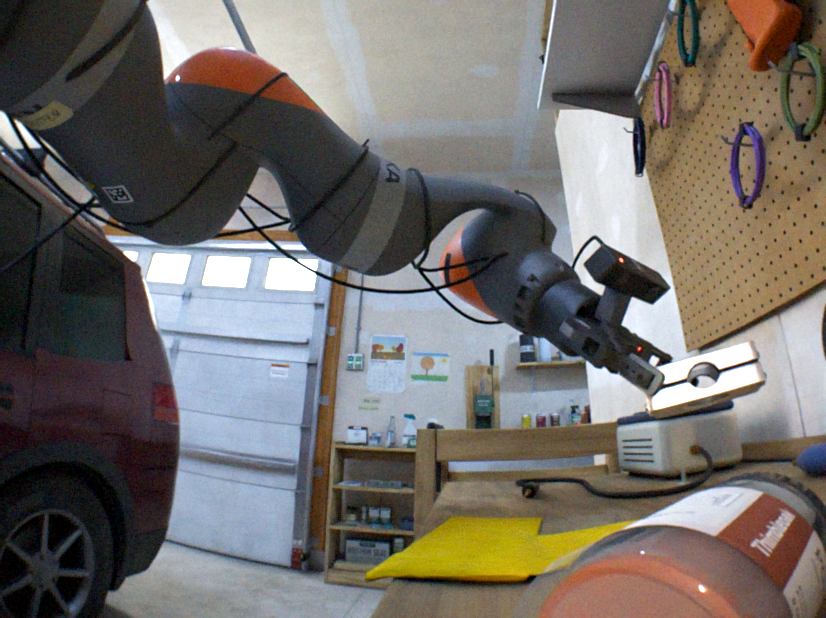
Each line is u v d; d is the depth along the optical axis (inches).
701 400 13.59
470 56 112.56
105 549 40.70
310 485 99.33
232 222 150.19
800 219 19.64
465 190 20.63
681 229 34.03
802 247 19.39
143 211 13.24
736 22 24.83
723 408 22.02
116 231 147.87
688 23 31.35
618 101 43.94
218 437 107.19
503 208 21.21
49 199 51.34
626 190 49.65
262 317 127.34
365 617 63.75
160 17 98.61
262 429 108.86
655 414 13.46
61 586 33.57
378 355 123.70
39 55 8.03
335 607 67.29
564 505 16.85
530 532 11.83
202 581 68.57
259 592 69.29
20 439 32.91
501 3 98.53
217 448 105.44
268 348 122.02
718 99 27.89
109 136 10.89
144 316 66.15
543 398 114.76
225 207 16.41
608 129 55.90
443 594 6.90
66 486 38.17
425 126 136.78
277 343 122.74
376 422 113.09
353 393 117.72
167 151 13.08
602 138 58.64
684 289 33.12
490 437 31.12
